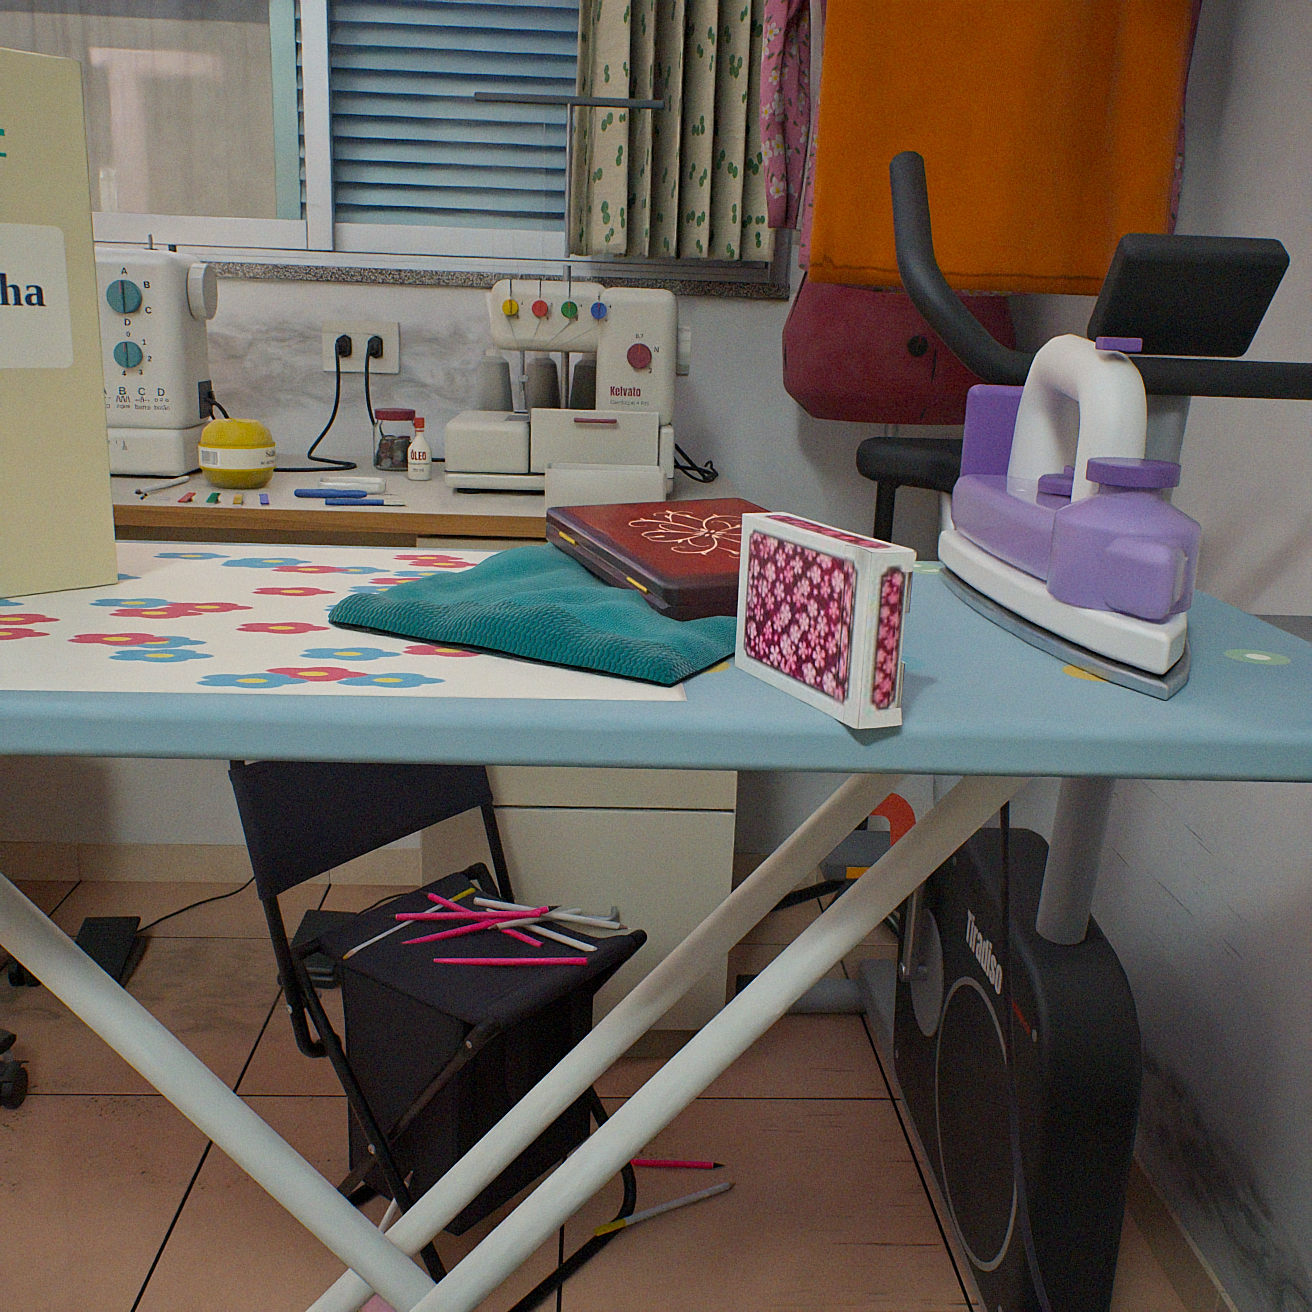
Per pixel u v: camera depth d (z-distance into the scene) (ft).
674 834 5.504
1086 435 1.992
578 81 6.197
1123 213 4.259
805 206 4.511
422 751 1.562
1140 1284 4.628
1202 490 4.591
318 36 6.519
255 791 4.260
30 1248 4.603
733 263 6.974
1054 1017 3.594
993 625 2.104
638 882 5.553
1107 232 4.333
